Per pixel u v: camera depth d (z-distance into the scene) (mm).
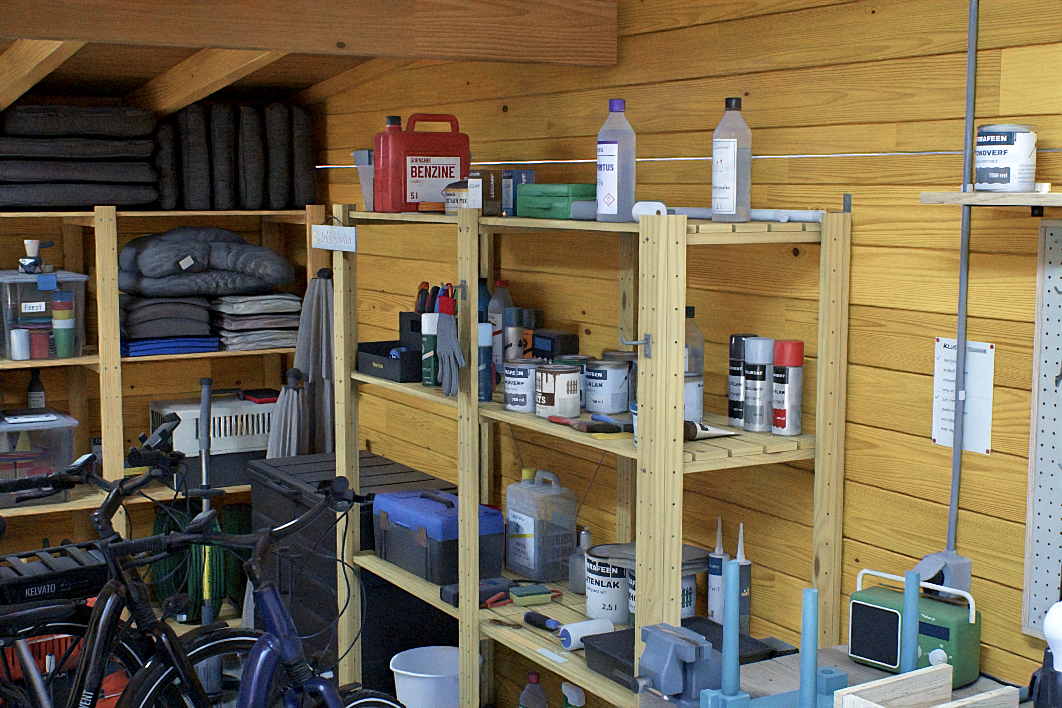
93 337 5524
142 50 4628
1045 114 2626
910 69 2887
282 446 5130
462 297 3493
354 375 4133
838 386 3057
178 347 5188
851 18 3021
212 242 5303
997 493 2759
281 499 4736
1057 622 2022
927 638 2713
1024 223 2667
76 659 4724
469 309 3470
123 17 3087
